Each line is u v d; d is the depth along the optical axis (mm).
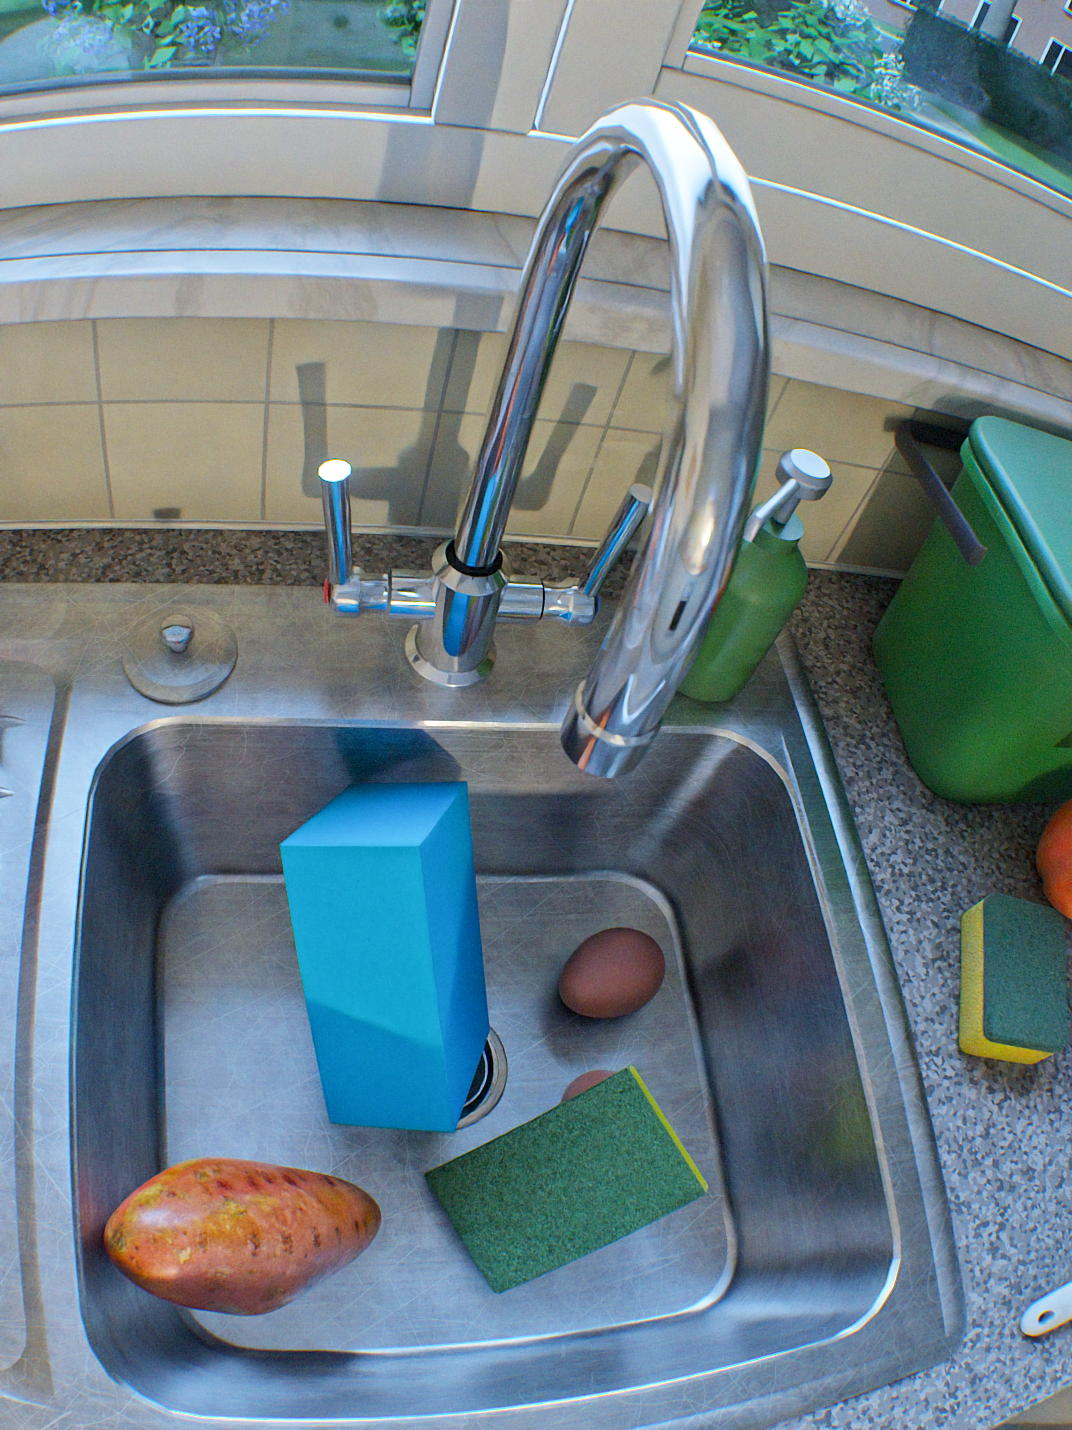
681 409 190
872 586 669
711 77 416
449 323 437
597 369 499
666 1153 471
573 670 550
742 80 417
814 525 629
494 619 495
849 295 532
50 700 464
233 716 480
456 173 454
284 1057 544
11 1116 336
